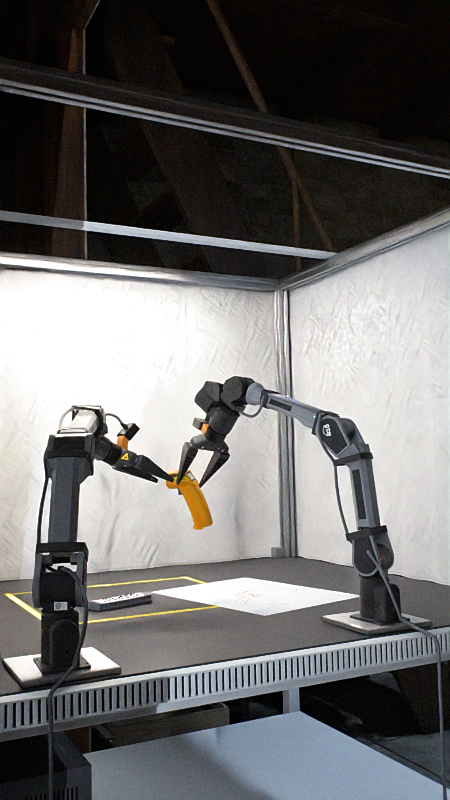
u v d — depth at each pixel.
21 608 1.850
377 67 3.650
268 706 3.449
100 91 1.316
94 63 3.497
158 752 2.312
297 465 2.754
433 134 4.426
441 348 2.088
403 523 2.218
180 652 1.383
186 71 3.587
